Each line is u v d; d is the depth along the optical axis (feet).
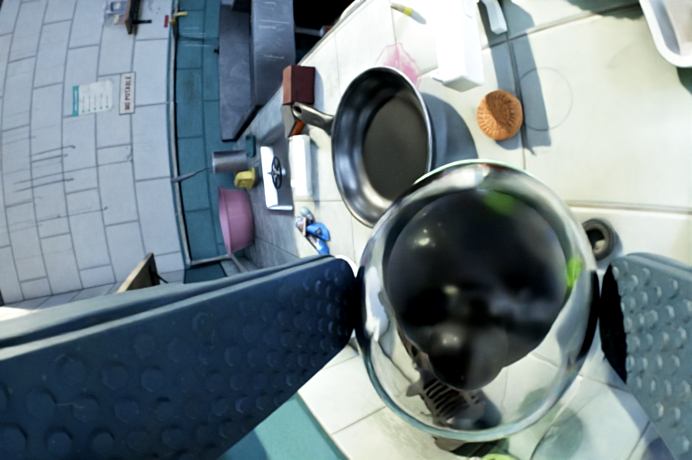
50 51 2.549
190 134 4.285
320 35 5.193
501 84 0.712
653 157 0.411
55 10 2.362
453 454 0.901
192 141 4.323
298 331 0.168
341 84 1.430
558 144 0.614
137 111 3.712
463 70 0.612
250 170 3.061
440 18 0.638
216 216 4.705
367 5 1.117
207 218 4.620
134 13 3.281
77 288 3.387
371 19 1.118
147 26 3.482
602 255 0.534
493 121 0.725
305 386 1.451
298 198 2.213
